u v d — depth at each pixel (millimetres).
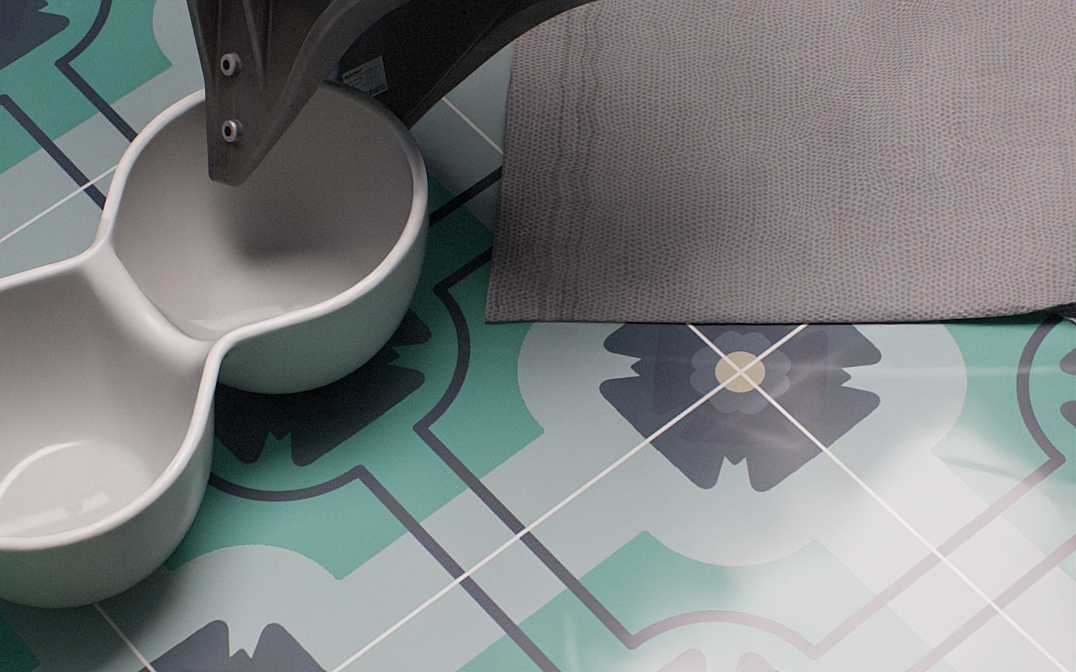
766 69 890
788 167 865
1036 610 776
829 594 783
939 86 869
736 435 814
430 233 862
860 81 881
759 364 828
